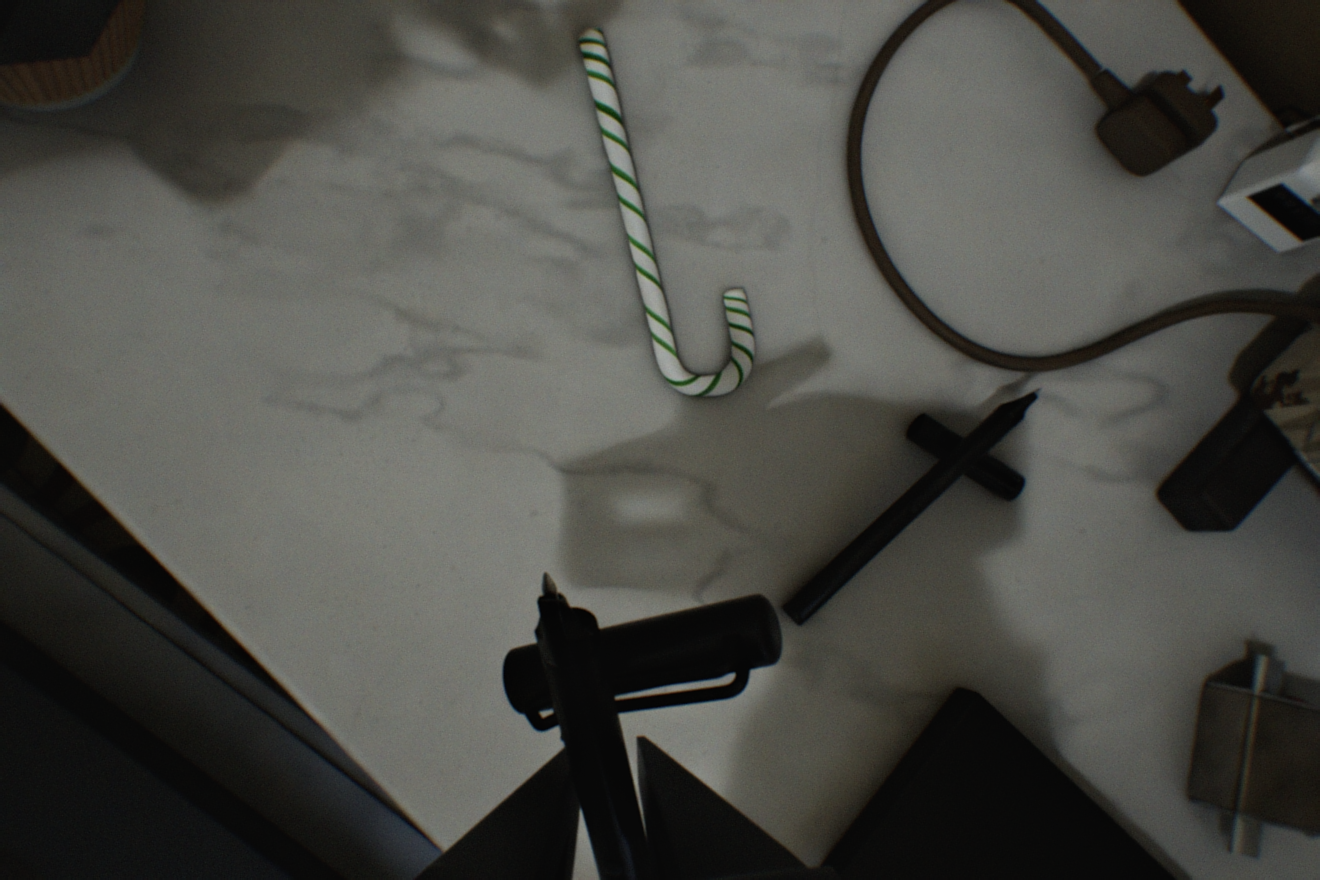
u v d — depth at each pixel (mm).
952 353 498
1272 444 492
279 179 444
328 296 444
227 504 430
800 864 174
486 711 444
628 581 460
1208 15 550
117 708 1008
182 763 999
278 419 436
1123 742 500
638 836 216
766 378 479
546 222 465
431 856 1060
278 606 431
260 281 439
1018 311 506
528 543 452
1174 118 494
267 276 440
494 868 177
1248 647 516
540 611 183
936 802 460
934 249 500
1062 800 472
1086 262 515
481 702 444
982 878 462
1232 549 519
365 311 446
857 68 499
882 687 479
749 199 484
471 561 447
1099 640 501
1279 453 493
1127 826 497
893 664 480
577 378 462
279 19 449
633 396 466
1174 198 527
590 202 469
